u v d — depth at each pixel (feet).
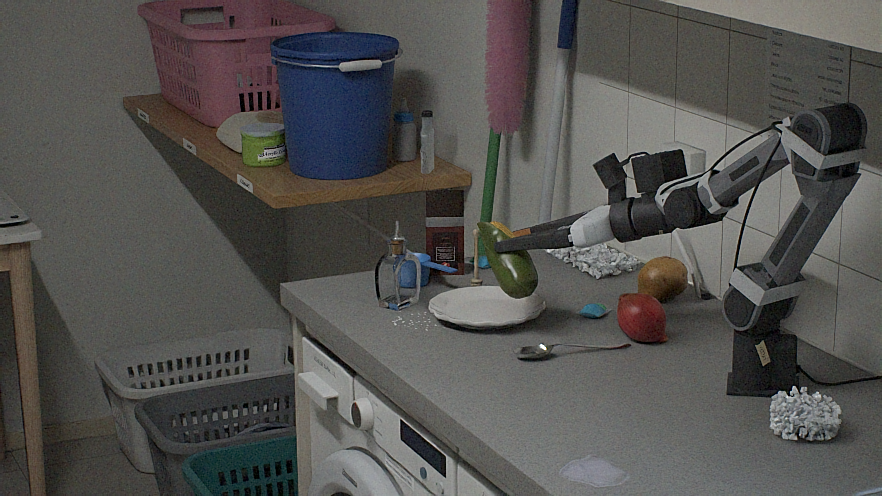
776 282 7.654
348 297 9.316
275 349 15.554
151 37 14.233
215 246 15.369
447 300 9.078
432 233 9.618
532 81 10.927
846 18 6.346
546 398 7.848
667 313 9.010
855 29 6.307
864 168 7.985
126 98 14.538
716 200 7.859
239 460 12.937
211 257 15.379
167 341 15.245
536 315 8.762
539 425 7.536
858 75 7.939
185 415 14.057
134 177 14.890
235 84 13.167
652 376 8.110
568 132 10.582
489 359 8.355
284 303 9.542
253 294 15.642
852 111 7.316
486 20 11.410
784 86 8.461
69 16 14.301
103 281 15.006
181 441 14.068
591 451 7.252
